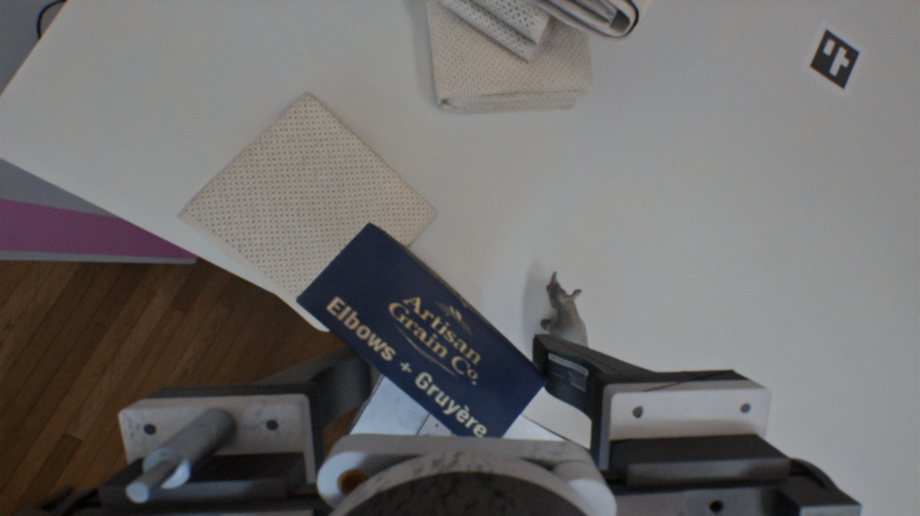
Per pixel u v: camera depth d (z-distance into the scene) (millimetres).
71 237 563
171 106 298
